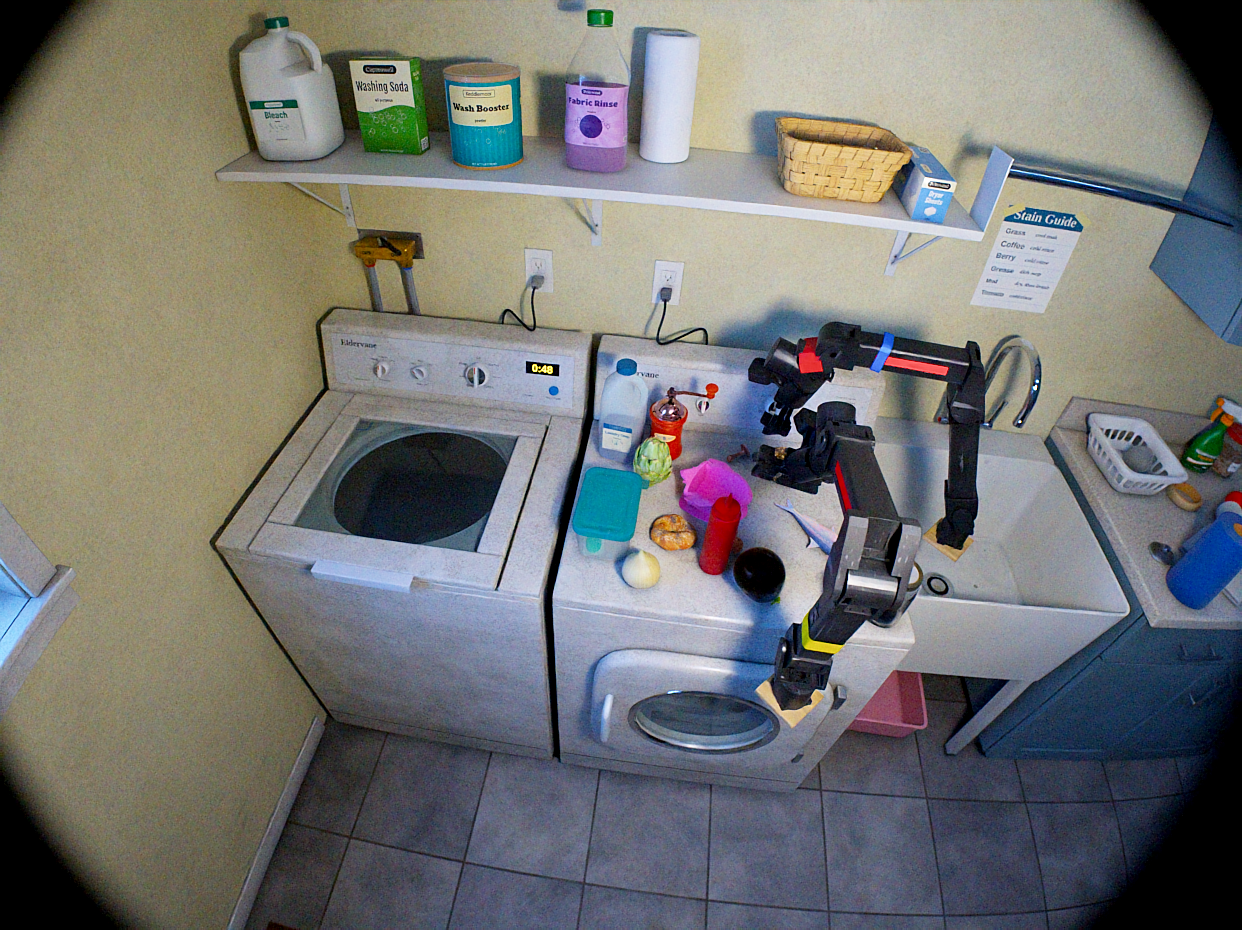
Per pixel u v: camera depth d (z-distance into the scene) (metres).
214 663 1.261
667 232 1.379
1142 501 1.356
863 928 1.424
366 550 1.173
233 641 1.327
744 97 1.166
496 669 1.363
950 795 1.680
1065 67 1.020
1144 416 1.486
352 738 1.766
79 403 0.868
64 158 0.766
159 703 1.092
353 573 1.132
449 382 1.513
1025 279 1.321
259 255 1.278
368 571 1.137
